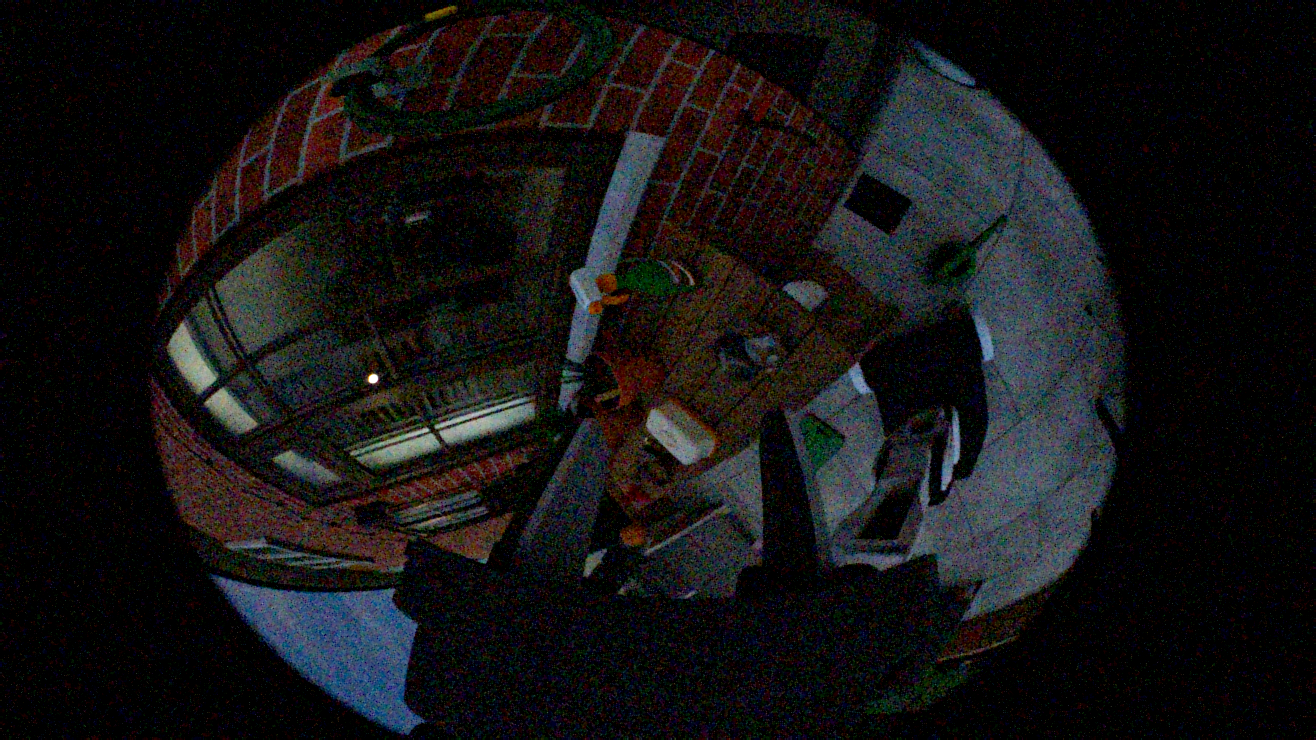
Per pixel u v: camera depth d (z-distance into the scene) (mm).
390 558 2064
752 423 558
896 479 363
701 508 2291
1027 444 293
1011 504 295
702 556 1671
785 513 51
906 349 675
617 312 794
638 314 724
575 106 244
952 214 393
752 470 1697
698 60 172
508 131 245
